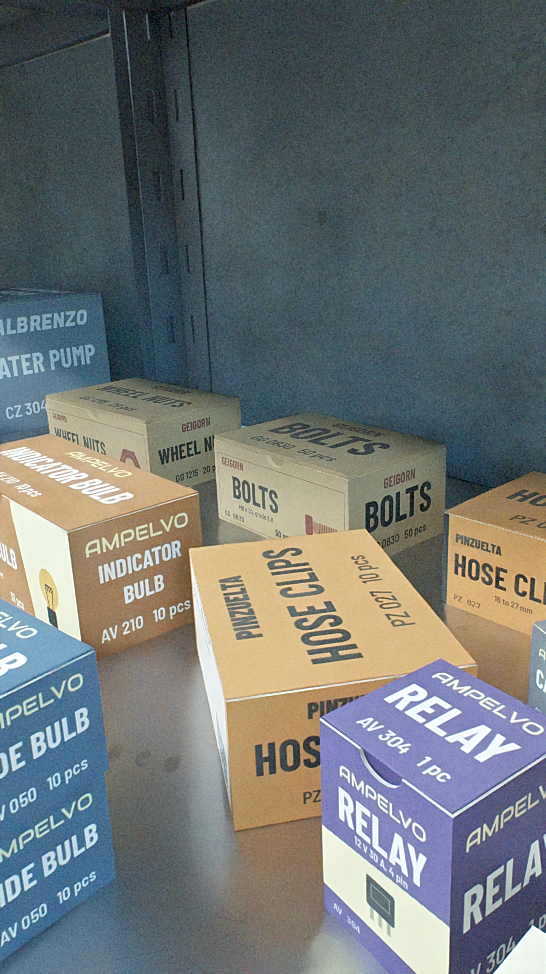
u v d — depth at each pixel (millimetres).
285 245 615
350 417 609
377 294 560
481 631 345
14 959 203
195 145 660
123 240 775
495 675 312
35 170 865
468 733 186
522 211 467
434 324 531
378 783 181
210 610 275
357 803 189
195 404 544
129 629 341
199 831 240
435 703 198
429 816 168
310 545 325
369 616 267
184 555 351
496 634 342
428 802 168
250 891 219
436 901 173
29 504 341
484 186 480
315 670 237
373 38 513
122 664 330
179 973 197
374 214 545
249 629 262
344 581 293
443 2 472
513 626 345
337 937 204
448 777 172
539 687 280
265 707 228
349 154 549
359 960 198
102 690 313
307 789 240
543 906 195
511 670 315
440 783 171
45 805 200
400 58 502
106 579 328
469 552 352
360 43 521
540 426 492
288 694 229
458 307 514
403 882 181
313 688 230
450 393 535
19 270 950
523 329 484
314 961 198
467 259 501
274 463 435
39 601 352
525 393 494
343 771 191
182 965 199
